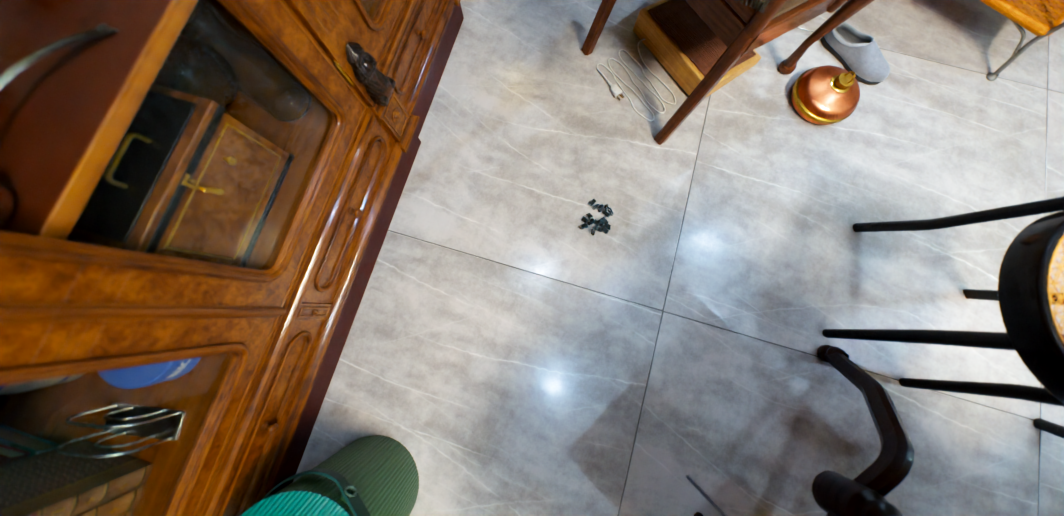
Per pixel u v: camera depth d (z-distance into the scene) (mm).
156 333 476
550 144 1122
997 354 1002
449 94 1155
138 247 480
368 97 766
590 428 966
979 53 1183
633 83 1159
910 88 1159
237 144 586
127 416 622
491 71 1171
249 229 657
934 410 974
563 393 983
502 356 1001
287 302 712
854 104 1076
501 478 943
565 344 1007
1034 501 932
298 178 709
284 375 777
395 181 1028
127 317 429
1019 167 1107
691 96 939
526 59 1179
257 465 772
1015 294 613
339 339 969
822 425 967
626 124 1135
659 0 1222
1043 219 648
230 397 625
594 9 1216
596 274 1045
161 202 492
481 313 1024
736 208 1083
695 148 1120
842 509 625
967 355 1001
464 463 950
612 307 1027
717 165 1109
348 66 678
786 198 1089
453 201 1087
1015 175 1102
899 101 1150
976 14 1212
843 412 973
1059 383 583
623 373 993
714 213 1080
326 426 967
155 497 602
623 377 991
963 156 1114
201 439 602
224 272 543
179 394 633
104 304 407
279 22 523
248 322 628
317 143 723
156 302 464
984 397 981
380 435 960
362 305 1028
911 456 640
